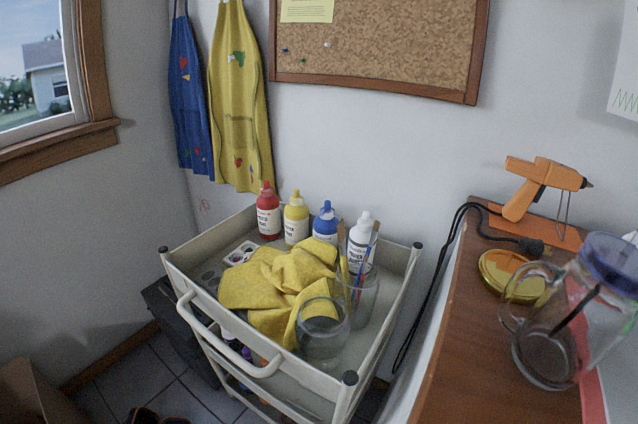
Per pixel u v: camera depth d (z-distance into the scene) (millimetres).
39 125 515
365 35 443
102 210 727
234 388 743
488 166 424
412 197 529
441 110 436
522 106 356
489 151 414
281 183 719
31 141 472
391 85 451
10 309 453
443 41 378
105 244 754
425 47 398
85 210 672
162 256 445
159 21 713
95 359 735
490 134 403
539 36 300
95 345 737
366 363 299
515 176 401
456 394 145
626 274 90
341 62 489
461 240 323
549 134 345
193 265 528
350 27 451
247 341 372
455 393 145
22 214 488
